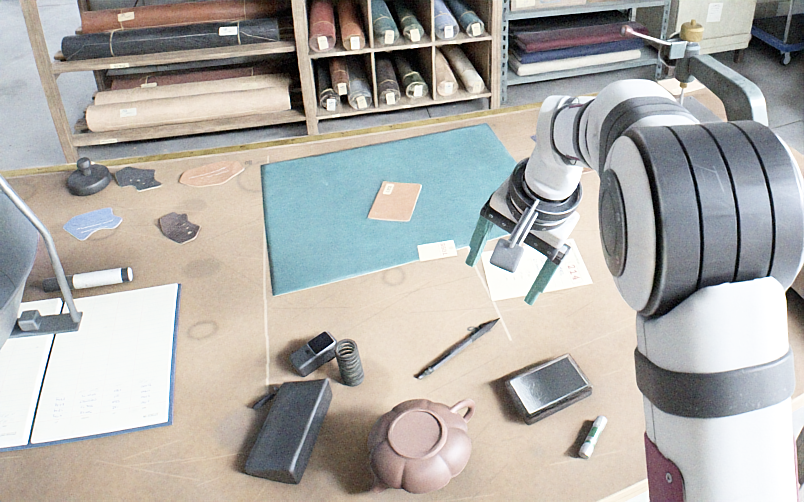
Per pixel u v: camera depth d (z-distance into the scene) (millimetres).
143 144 2181
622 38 3225
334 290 725
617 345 702
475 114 1227
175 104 2101
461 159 1065
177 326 607
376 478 459
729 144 201
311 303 696
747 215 183
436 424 503
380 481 455
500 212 532
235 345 606
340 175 969
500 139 1147
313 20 2399
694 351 172
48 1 3458
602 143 271
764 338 175
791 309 777
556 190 495
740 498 155
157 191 838
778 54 3925
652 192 187
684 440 165
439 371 632
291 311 676
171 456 452
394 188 954
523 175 524
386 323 688
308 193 909
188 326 613
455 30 2562
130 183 838
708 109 1347
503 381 631
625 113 264
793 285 796
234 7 2341
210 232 780
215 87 2292
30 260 346
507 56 3139
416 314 711
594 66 3192
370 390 590
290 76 2489
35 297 578
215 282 692
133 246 714
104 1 2232
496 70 2697
